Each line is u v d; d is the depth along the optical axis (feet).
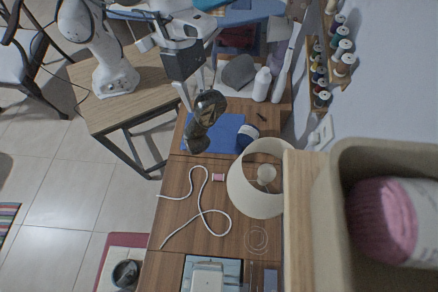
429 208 0.554
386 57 1.288
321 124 2.112
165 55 1.494
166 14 1.316
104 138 3.169
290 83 3.551
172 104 3.354
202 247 2.337
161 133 5.721
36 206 4.820
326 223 0.607
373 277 0.712
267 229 2.439
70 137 5.580
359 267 0.723
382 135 1.260
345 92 1.752
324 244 0.618
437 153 0.610
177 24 1.348
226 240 2.375
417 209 0.549
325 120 2.024
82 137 5.592
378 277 0.713
